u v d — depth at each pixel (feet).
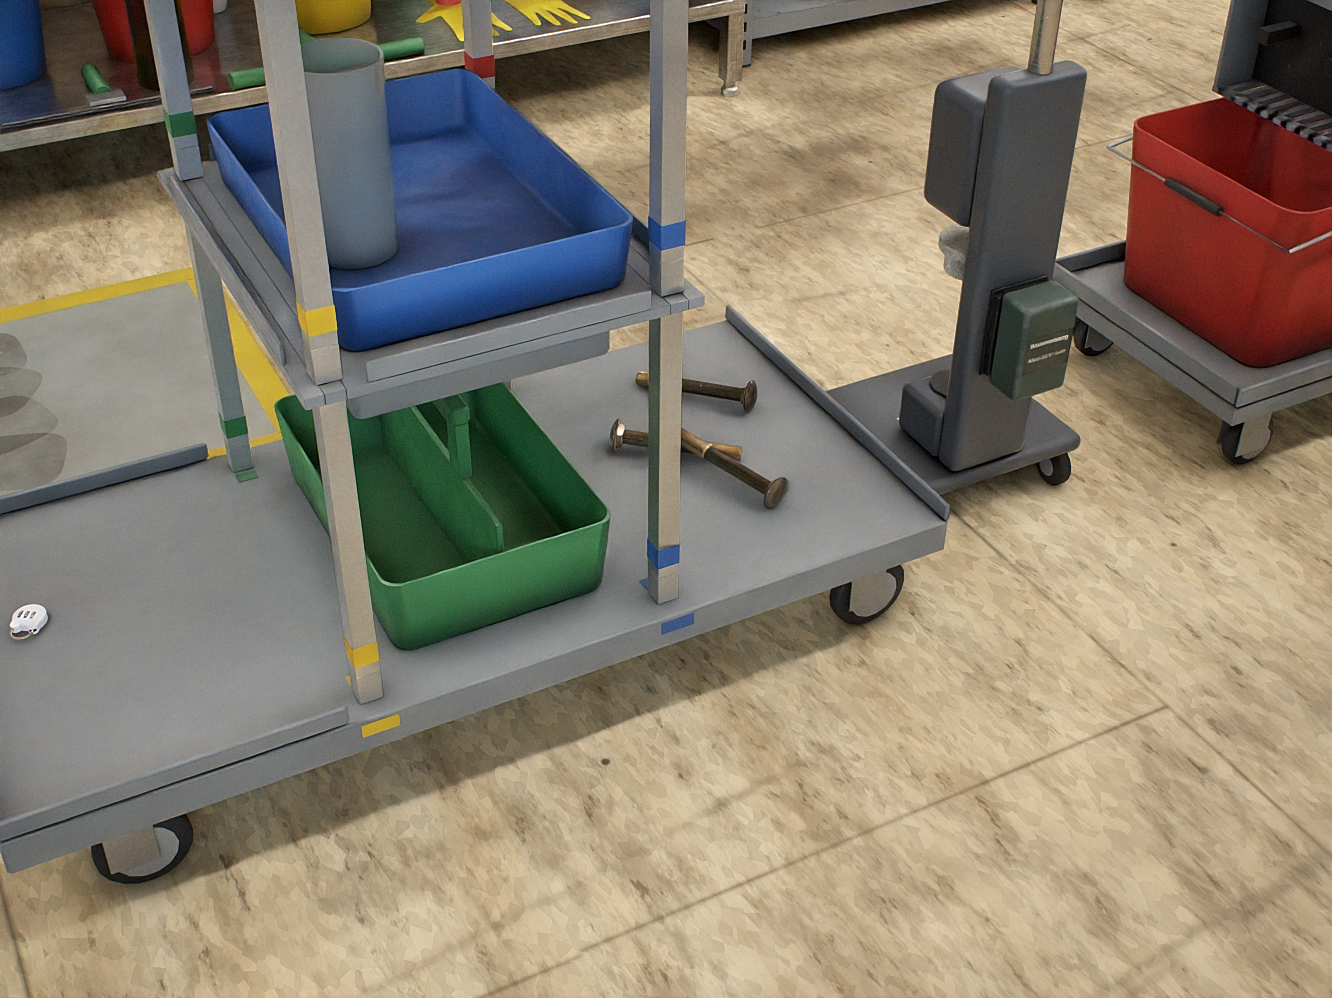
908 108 10.781
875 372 8.205
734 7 10.537
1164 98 10.946
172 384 8.046
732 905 5.532
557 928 5.450
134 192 9.719
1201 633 6.655
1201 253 7.424
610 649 5.802
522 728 6.192
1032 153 6.206
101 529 6.230
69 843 5.114
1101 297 7.753
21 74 9.284
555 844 5.739
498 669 5.628
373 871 5.636
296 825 5.799
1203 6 12.318
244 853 5.695
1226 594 6.852
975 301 6.520
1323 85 7.234
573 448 6.681
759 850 5.725
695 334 7.401
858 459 6.636
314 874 5.623
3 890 5.557
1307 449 7.700
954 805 5.900
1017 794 5.945
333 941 5.400
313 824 5.803
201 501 6.375
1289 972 5.333
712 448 6.478
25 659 5.649
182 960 5.335
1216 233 7.292
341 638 5.748
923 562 7.005
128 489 6.433
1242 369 7.419
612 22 10.183
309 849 5.712
